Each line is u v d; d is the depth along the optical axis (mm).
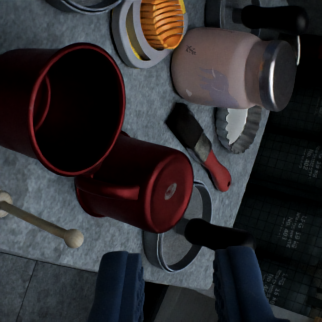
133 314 99
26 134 273
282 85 452
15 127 279
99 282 112
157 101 489
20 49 313
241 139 668
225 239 500
